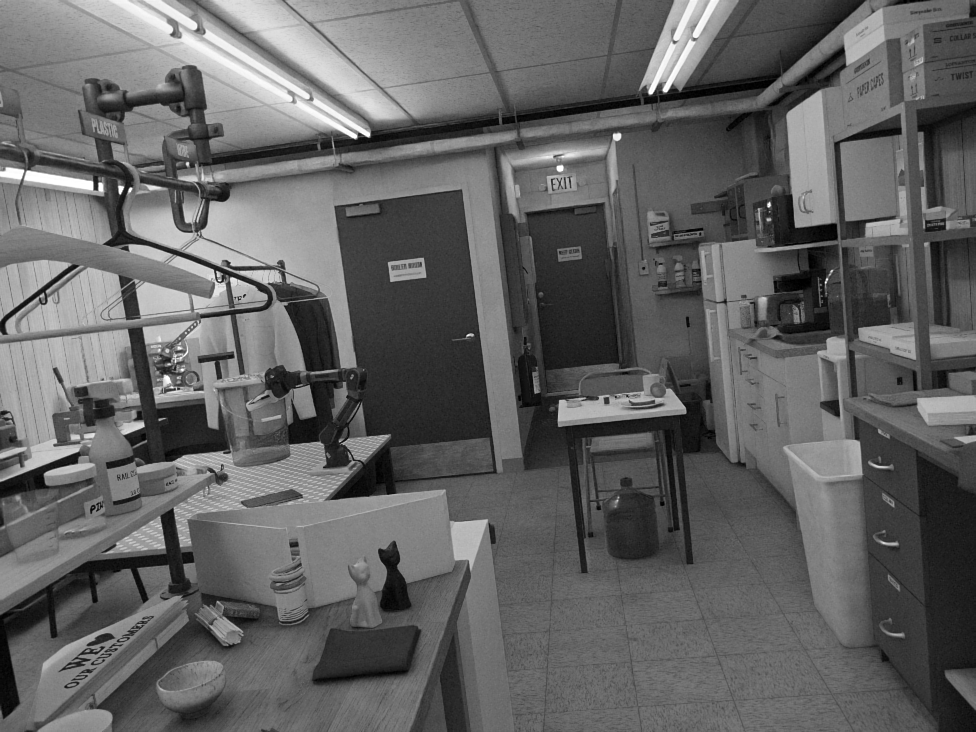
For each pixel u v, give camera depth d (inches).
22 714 47.46
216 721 43.98
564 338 366.48
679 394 244.12
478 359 233.48
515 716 107.57
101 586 179.79
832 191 153.93
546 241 361.74
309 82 159.20
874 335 130.40
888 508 99.16
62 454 174.66
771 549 154.29
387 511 59.70
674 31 148.01
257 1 113.83
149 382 62.54
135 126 181.05
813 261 209.21
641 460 231.98
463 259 230.25
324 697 45.16
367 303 234.21
